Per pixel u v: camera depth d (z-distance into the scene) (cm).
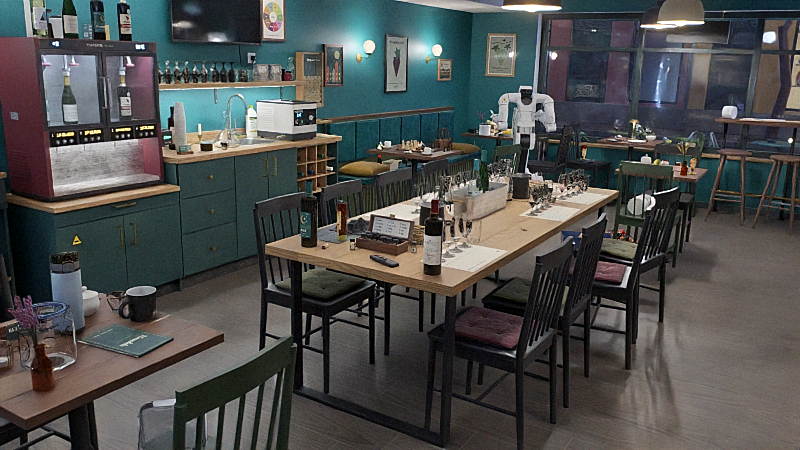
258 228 327.9
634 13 780.1
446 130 791.9
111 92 391.1
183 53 492.3
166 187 427.9
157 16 468.7
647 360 368.6
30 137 371.8
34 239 382.1
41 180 374.0
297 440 282.7
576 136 810.7
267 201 333.1
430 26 786.5
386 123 720.3
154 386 324.9
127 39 411.0
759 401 326.8
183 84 467.2
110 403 308.1
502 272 514.8
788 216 722.7
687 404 321.9
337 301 317.3
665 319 428.8
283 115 528.2
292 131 526.5
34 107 364.2
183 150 446.4
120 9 406.0
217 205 468.3
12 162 386.4
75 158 399.5
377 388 329.0
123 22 407.9
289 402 178.8
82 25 423.1
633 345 387.8
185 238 448.3
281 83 551.2
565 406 315.1
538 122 867.0
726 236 643.3
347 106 672.1
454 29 837.1
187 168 440.9
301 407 309.3
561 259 266.7
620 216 515.1
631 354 375.7
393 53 726.7
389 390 327.4
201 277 472.3
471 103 897.9
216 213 468.6
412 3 746.0
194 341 200.1
